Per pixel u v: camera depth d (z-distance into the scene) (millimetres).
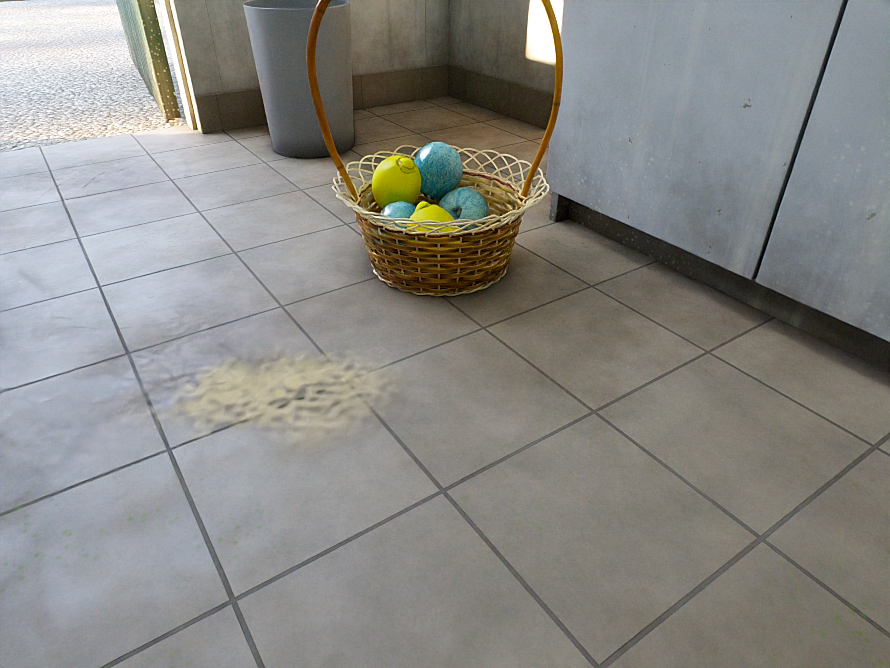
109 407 670
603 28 851
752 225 760
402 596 484
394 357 749
